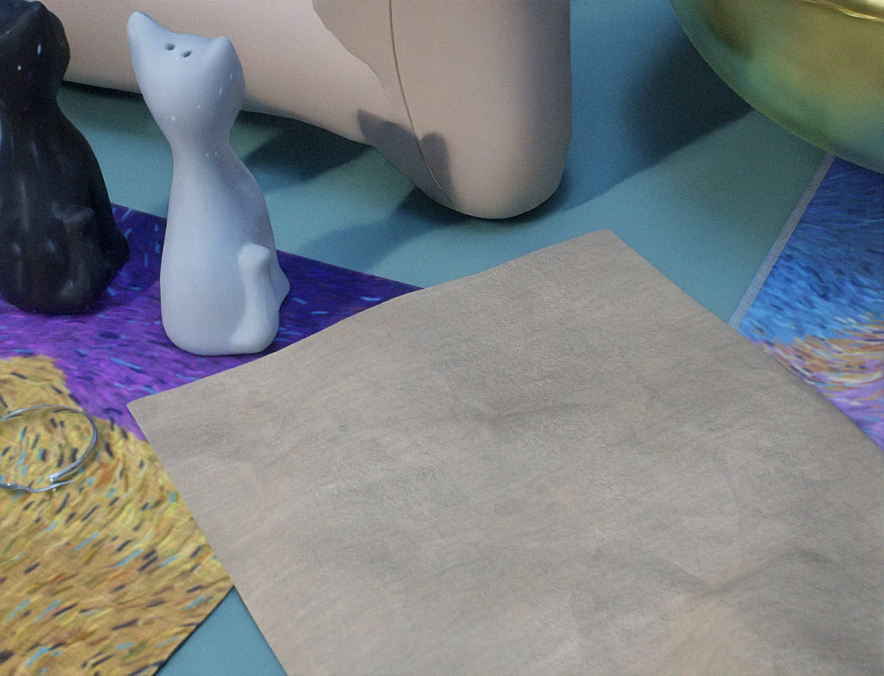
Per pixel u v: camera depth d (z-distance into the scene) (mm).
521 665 403
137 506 470
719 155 613
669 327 518
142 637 425
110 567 450
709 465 453
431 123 556
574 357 510
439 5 524
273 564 437
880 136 490
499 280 550
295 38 577
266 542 445
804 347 506
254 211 520
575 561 429
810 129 516
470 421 482
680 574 422
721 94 654
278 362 521
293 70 583
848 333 511
